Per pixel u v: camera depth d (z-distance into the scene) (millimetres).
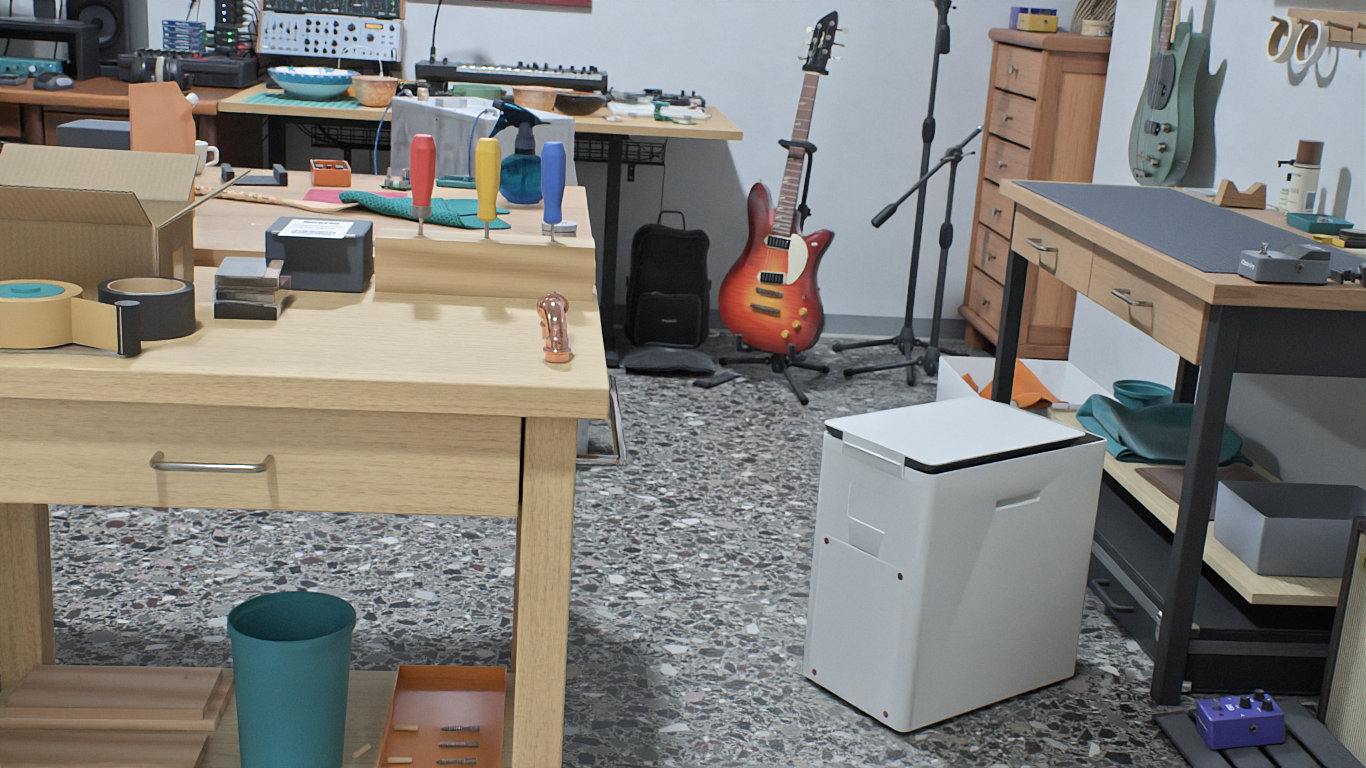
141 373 1522
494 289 1943
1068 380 4191
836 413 4291
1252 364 2507
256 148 4759
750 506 3500
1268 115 3473
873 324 5243
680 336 4775
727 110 5018
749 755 2390
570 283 1949
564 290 1951
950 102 5071
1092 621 2986
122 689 1992
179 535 3118
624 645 2745
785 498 3568
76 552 3002
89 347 1576
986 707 2602
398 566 3031
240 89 4476
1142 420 3550
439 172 3565
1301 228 3032
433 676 2132
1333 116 3190
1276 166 3425
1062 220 3134
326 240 1894
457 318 1821
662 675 2639
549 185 1938
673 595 2977
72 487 1570
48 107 4091
